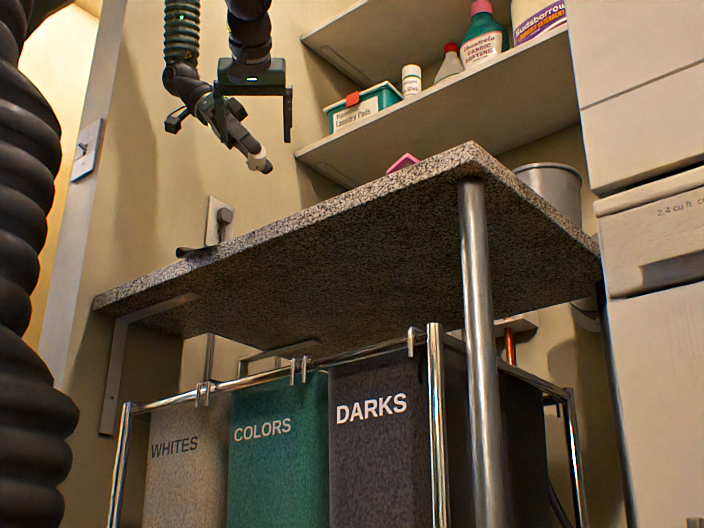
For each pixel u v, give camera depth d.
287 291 1.242
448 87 1.629
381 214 1.005
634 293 0.817
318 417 0.999
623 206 0.854
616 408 1.108
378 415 0.914
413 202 0.976
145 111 1.546
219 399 1.123
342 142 1.819
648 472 0.744
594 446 1.476
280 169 1.828
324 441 0.993
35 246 0.911
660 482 0.734
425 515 0.837
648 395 0.769
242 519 1.004
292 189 1.843
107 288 1.365
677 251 0.767
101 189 1.412
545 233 1.050
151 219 1.484
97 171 1.419
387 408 0.905
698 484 0.712
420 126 1.757
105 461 1.272
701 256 0.776
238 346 1.572
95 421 1.277
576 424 1.088
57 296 1.358
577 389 1.536
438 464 0.808
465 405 0.928
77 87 2.877
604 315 1.167
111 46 1.564
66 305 1.326
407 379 0.902
